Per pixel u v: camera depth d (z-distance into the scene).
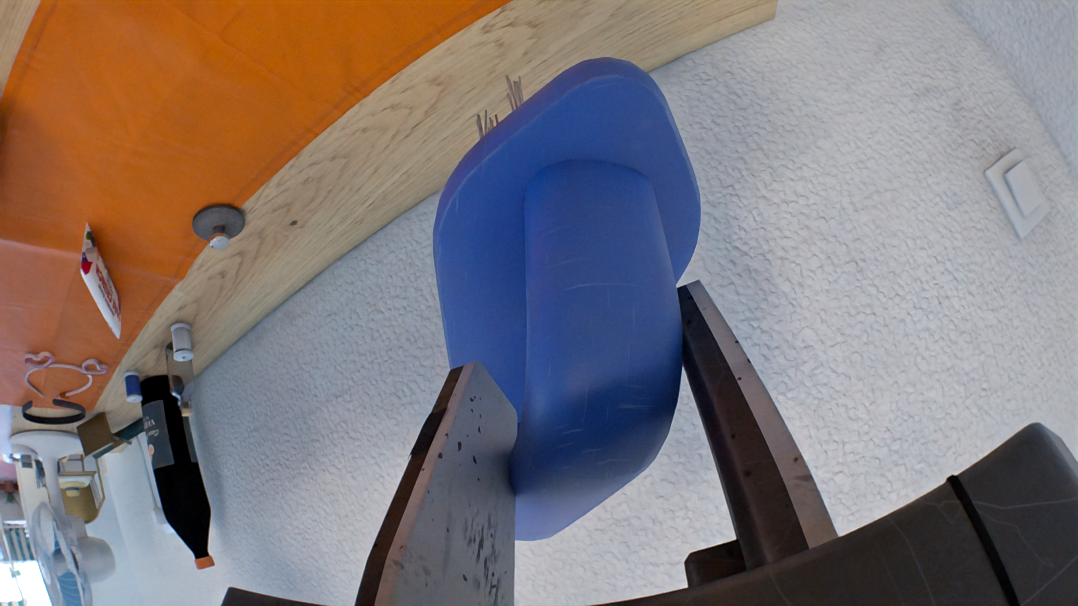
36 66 0.081
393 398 0.405
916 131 0.284
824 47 0.324
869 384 0.275
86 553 0.351
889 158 0.292
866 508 0.256
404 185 0.390
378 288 0.432
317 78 0.233
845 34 0.317
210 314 0.411
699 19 0.320
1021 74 0.220
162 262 0.290
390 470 0.393
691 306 0.071
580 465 0.062
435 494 0.059
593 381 0.058
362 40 0.224
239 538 0.460
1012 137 0.238
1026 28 0.174
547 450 0.062
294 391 0.452
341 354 0.435
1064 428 0.178
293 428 0.445
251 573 0.445
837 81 0.316
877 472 0.259
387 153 0.338
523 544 0.341
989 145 0.251
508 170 0.072
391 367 0.411
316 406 0.437
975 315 0.245
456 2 0.228
